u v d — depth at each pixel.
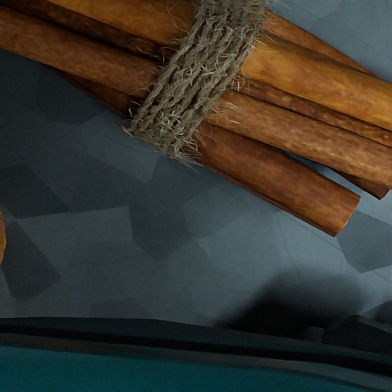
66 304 0.278
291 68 0.219
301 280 0.266
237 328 0.273
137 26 0.216
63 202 0.268
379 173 0.223
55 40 0.221
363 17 0.243
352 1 0.242
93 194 0.267
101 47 0.222
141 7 0.215
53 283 0.276
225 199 0.262
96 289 0.275
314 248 0.263
